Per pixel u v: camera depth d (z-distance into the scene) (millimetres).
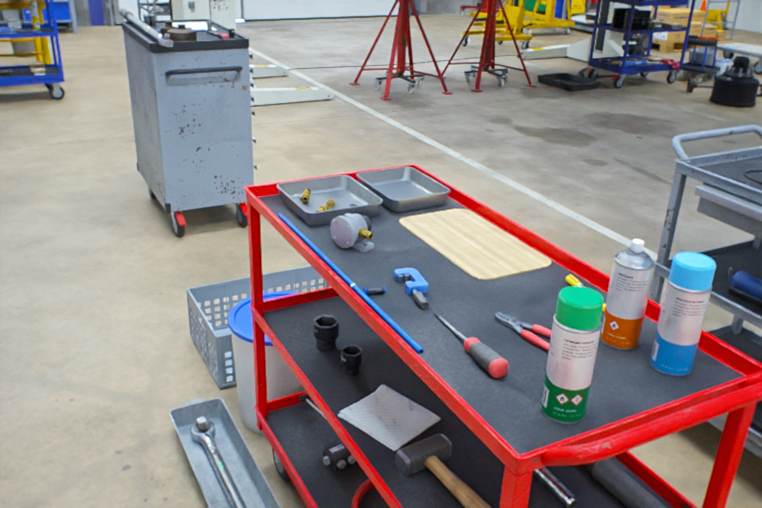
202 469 2265
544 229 4103
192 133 3634
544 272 1574
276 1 11151
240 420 2493
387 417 1649
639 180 4929
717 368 1257
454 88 7332
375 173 2031
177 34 3476
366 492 1921
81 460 2290
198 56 3507
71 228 3903
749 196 2043
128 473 2245
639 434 964
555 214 4316
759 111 6862
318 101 6651
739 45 8954
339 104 6575
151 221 4023
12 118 5807
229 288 2951
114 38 9345
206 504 2139
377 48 9311
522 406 1141
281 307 2097
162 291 3303
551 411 1107
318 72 7827
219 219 4080
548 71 8298
